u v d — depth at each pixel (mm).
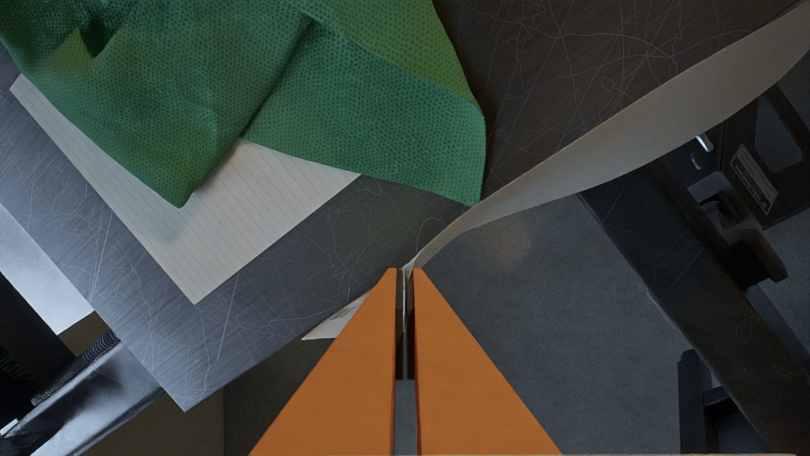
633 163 357
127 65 332
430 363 132
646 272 466
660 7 272
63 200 425
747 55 283
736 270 479
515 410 114
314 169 355
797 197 682
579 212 920
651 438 1017
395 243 356
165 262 415
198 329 429
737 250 514
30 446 539
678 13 271
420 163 332
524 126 309
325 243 372
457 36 304
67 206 426
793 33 299
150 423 1072
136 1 351
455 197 330
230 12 313
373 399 118
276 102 346
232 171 373
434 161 329
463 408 114
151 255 418
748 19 264
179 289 422
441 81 289
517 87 303
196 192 387
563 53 291
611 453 1050
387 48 292
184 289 419
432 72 288
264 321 408
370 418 111
